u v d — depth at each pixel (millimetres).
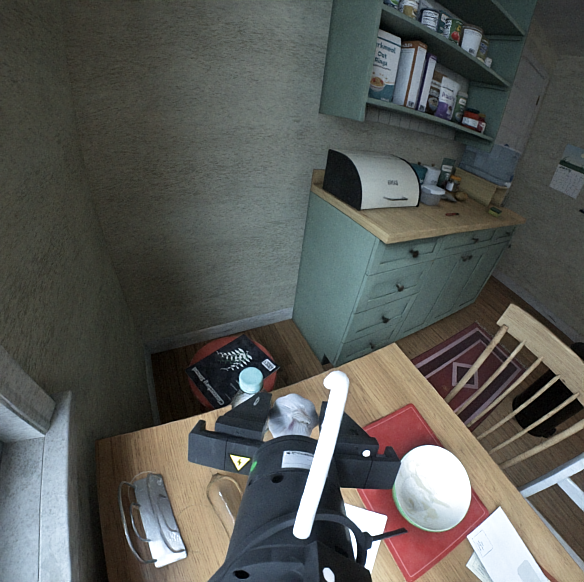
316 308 1408
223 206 1099
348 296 1115
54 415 312
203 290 1327
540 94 1457
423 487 373
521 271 2193
